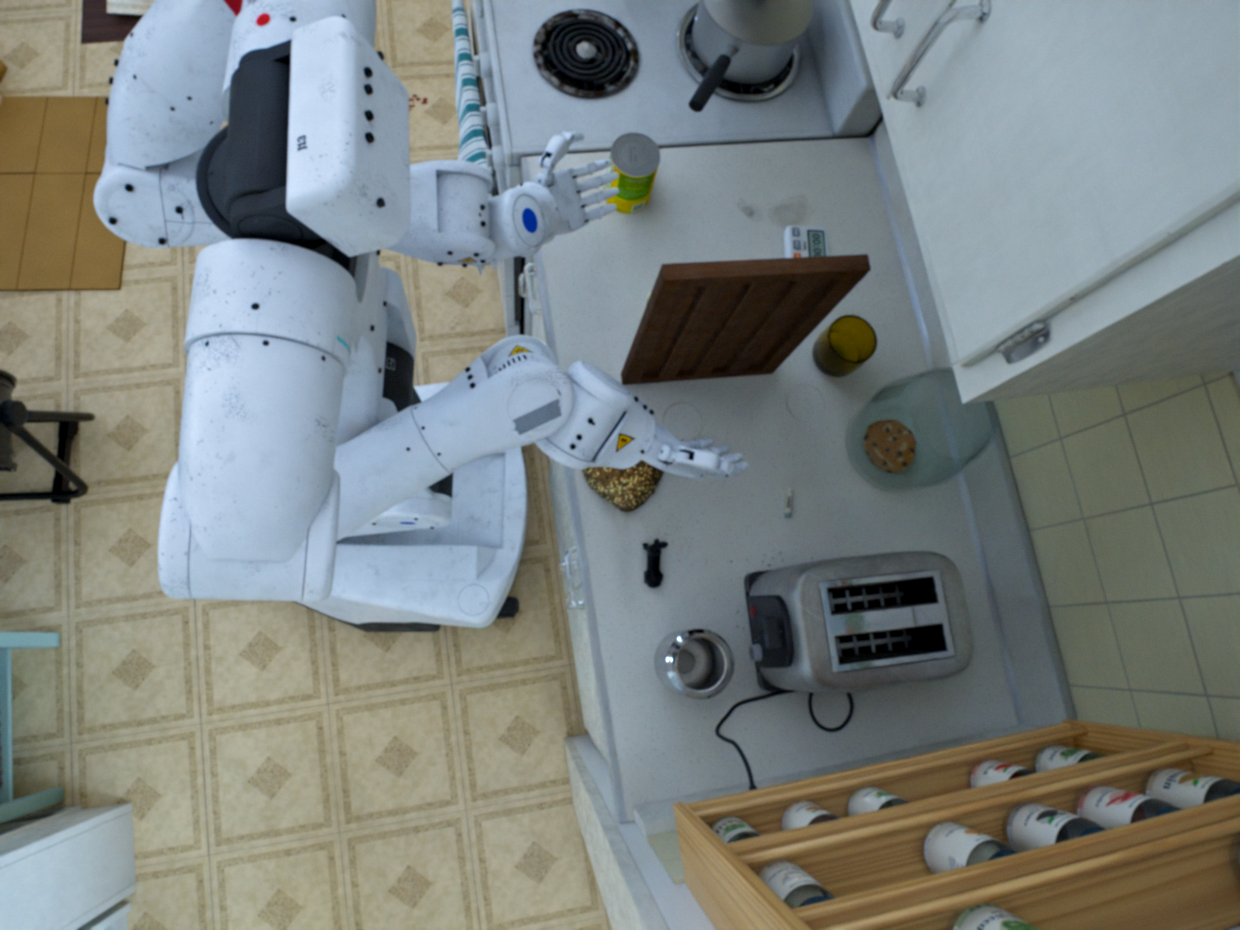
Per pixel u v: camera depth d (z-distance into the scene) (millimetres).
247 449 430
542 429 724
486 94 1363
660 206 1192
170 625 1802
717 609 1056
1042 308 537
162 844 1692
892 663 874
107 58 2124
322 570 475
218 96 615
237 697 1784
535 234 859
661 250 1174
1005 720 1070
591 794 1176
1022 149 534
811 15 1180
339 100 419
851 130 1255
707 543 1076
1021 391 651
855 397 1157
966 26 573
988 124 565
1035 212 530
